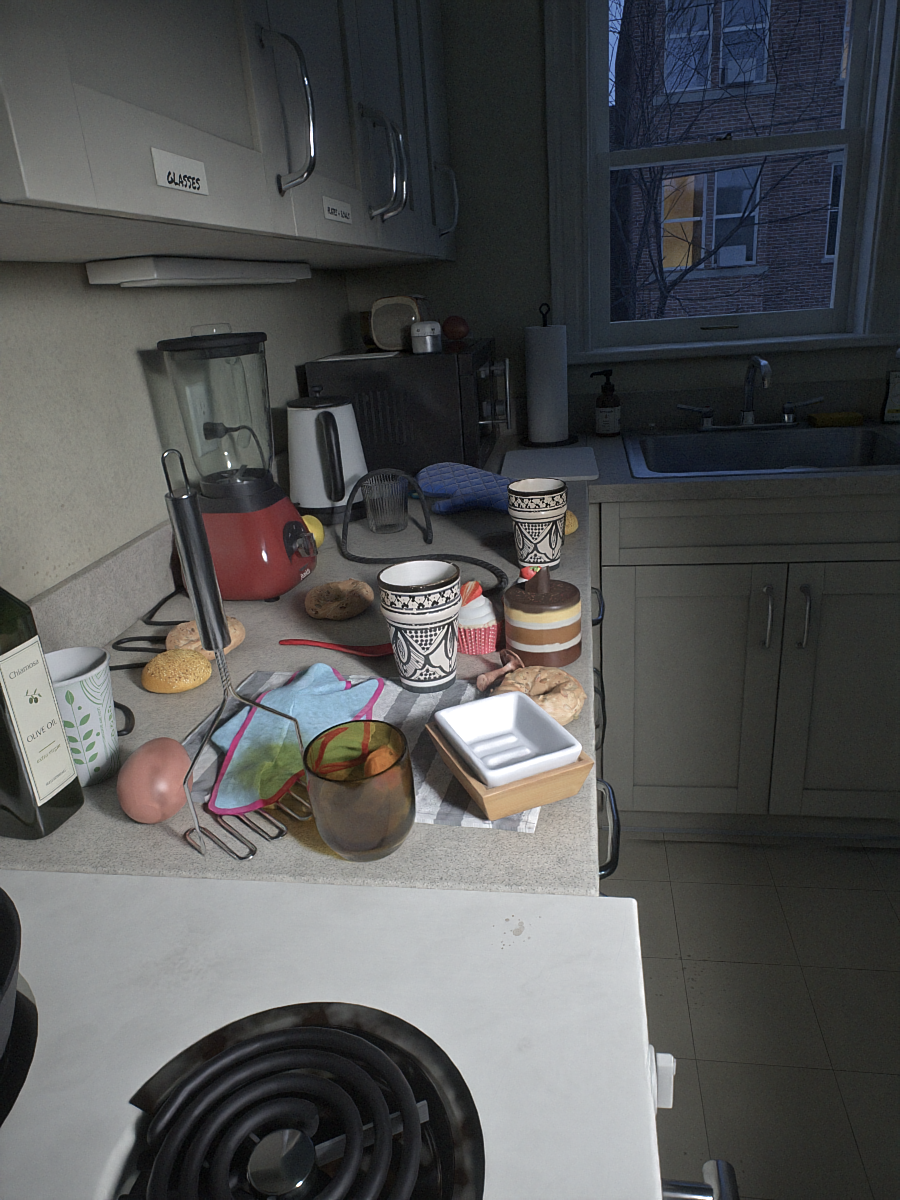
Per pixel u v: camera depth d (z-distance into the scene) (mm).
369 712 810
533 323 2151
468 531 1402
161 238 755
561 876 578
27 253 811
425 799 669
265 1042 450
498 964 507
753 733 1824
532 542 1156
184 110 640
